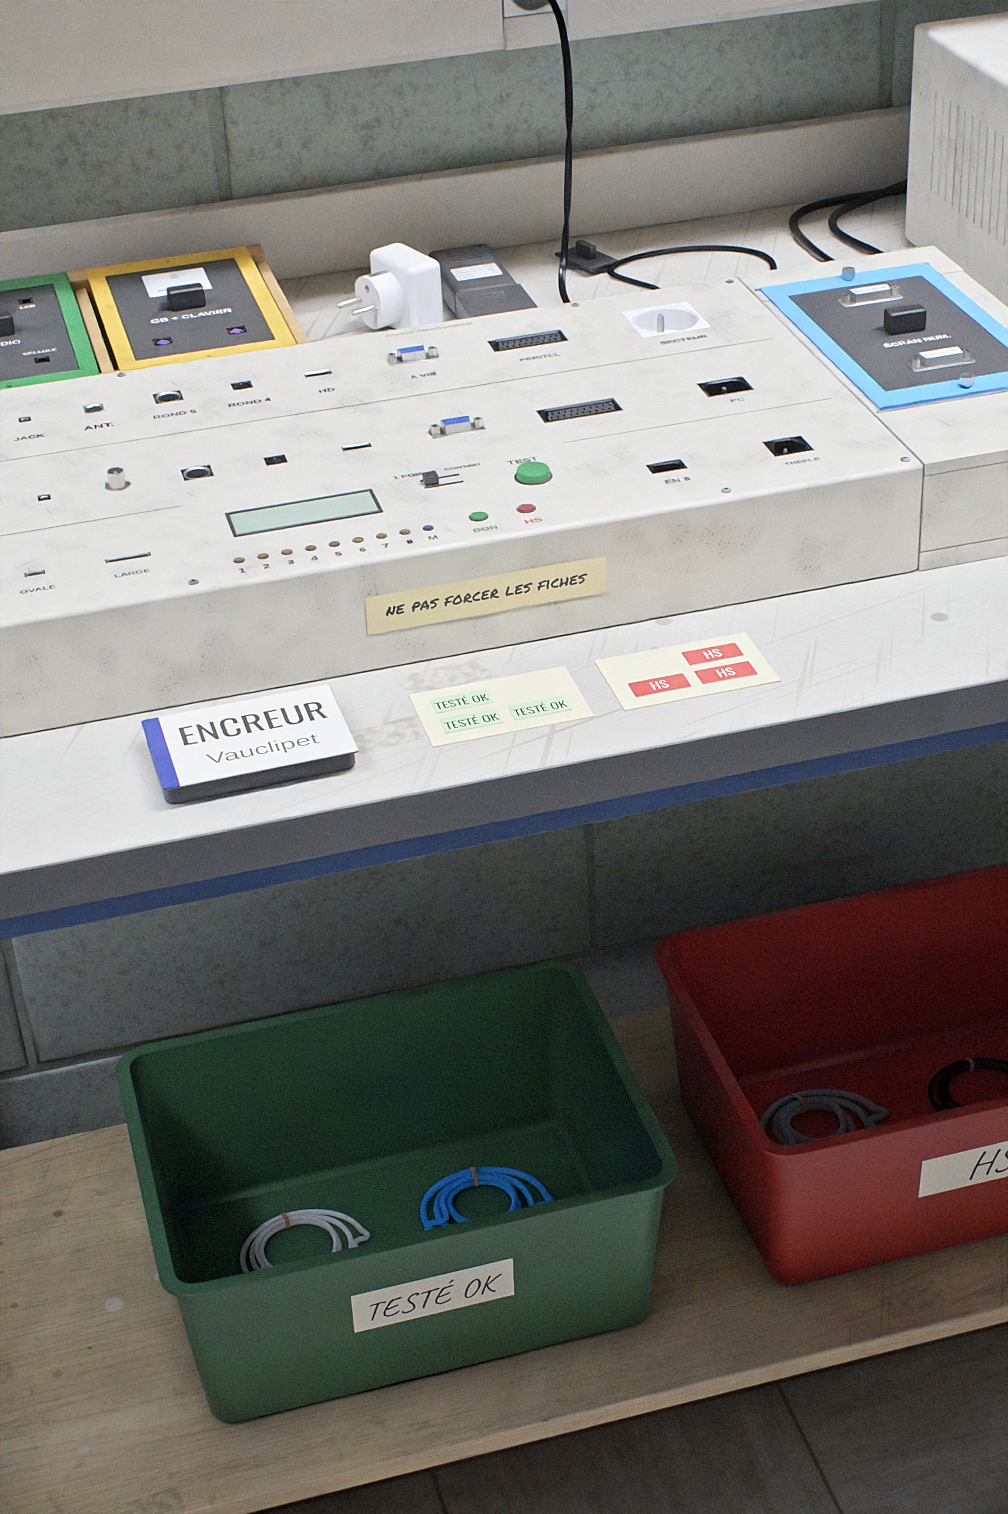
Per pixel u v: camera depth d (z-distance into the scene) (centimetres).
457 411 134.0
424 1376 175.0
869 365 135.9
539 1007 191.7
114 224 164.6
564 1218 168.6
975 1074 200.0
